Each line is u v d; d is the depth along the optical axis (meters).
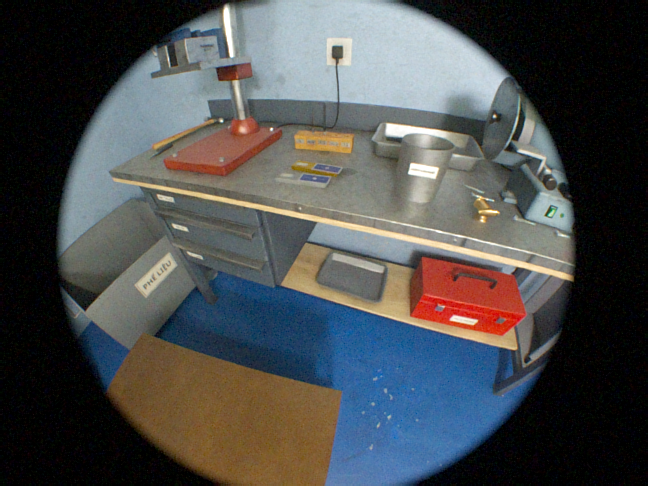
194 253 0.871
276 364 0.970
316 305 1.186
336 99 0.783
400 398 0.856
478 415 0.775
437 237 0.395
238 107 0.655
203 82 0.893
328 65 0.708
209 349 1.015
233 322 1.119
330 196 0.472
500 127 0.372
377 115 0.757
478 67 0.562
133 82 0.985
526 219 0.409
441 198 0.464
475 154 0.578
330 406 0.489
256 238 0.666
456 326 0.880
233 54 0.556
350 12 0.581
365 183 0.511
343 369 0.951
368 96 0.741
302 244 0.976
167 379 0.523
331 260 1.157
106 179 1.044
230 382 0.527
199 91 0.928
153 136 1.202
